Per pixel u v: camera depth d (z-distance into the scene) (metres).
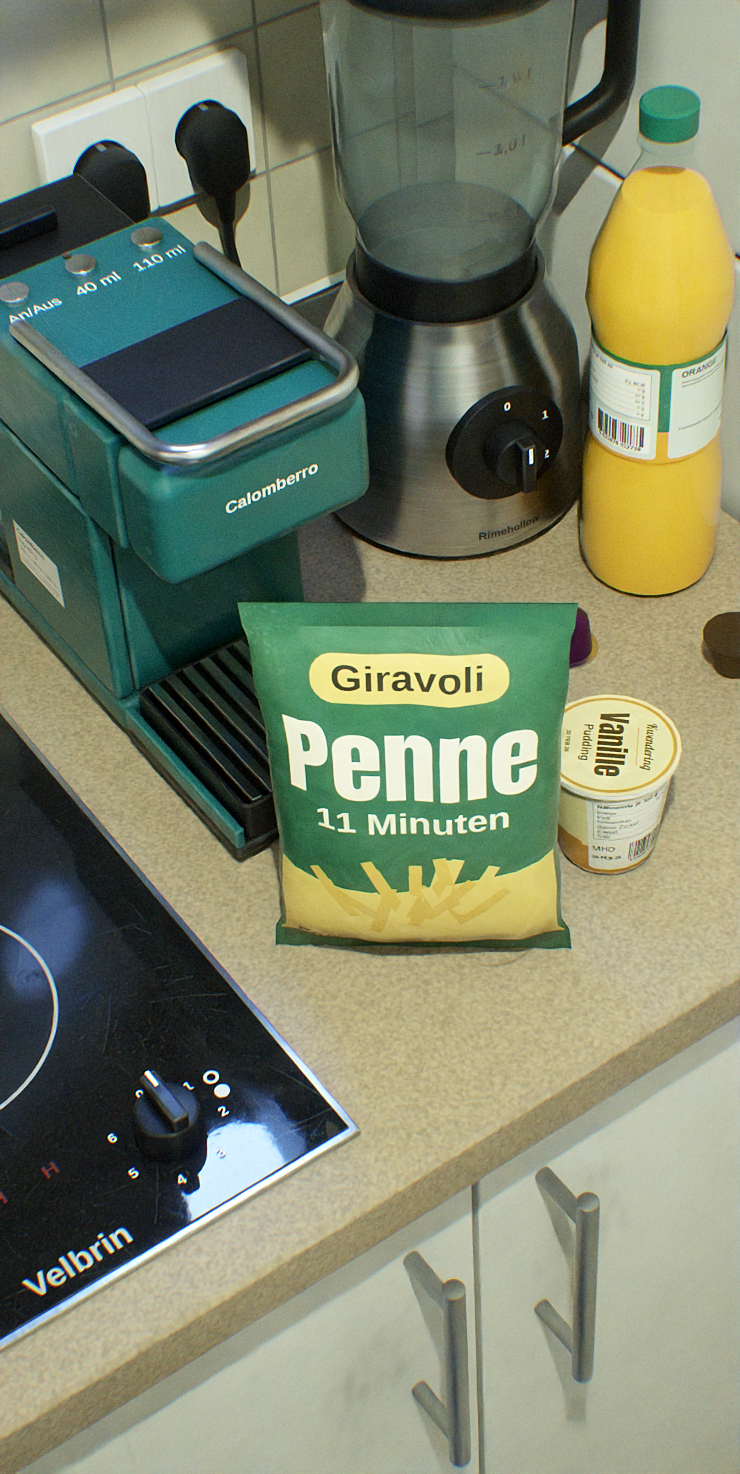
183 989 1.188
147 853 1.260
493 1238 1.235
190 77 1.401
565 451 1.398
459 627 1.048
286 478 1.152
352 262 1.364
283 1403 1.203
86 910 1.227
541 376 1.350
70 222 1.294
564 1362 1.379
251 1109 1.134
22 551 1.324
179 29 1.391
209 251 1.222
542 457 1.351
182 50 1.401
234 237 1.508
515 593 1.393
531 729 1.072
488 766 1.081
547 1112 1.149
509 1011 1.175
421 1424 1.313
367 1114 1.135
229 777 1.241
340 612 1.046
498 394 1.334
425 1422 1.315
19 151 1.374
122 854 1.255
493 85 1.205
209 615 1.301
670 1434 1.544
